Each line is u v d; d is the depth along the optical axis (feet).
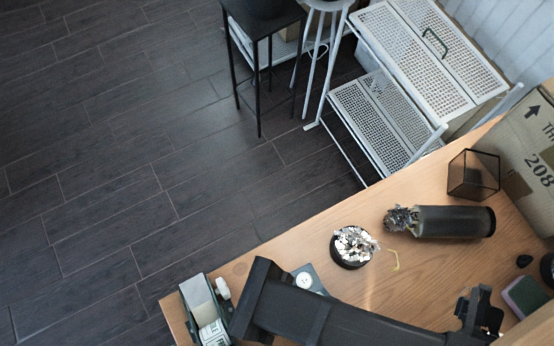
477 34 4.048
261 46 6.049
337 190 5.653
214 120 6.049
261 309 1.224
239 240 5.308
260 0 3.633
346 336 1.126
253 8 3.781
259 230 5.374
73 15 6.836
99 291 4.972
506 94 4.029
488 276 2.326
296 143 5.939
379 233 2.413
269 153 5.854
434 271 2.331
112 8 6.919
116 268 5.100
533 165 2.213
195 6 6.985
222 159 5.786
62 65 6.380
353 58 6.630
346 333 1.130
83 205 5.427
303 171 5.754
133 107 6.094
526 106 2.072
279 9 3.908
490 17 3.785
